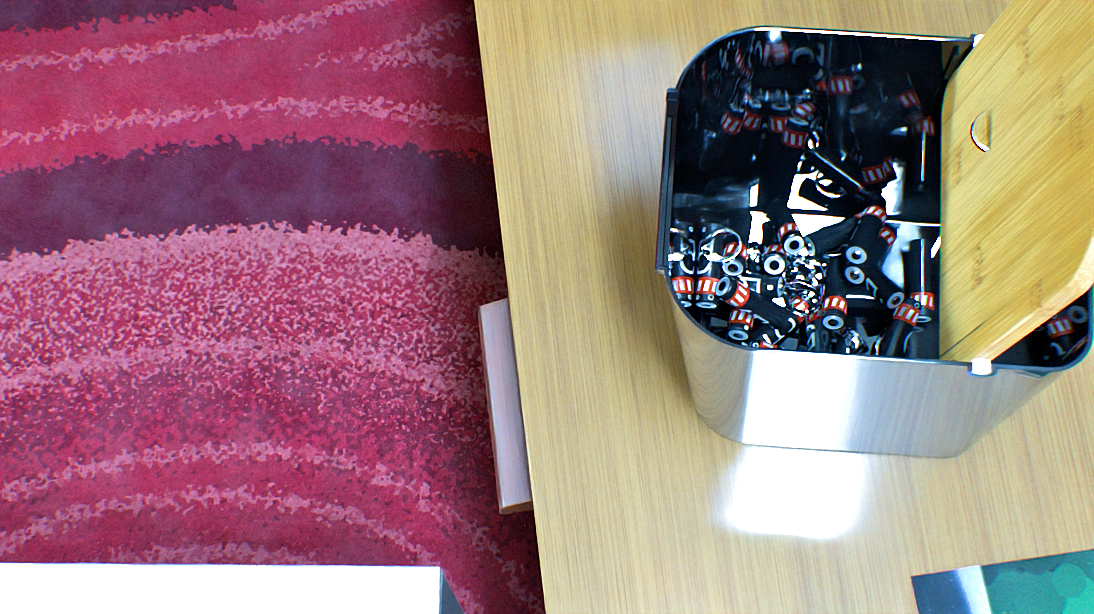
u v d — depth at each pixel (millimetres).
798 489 997
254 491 1693
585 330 1030
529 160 1065
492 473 1692
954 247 830
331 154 1802
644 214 1052
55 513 1692
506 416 1082
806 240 1017
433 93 1820
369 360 1731
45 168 1807
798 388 856
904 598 976
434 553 1669
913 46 844
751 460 1003
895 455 1001
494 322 1102
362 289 1755
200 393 1726
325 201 1786
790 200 1031
